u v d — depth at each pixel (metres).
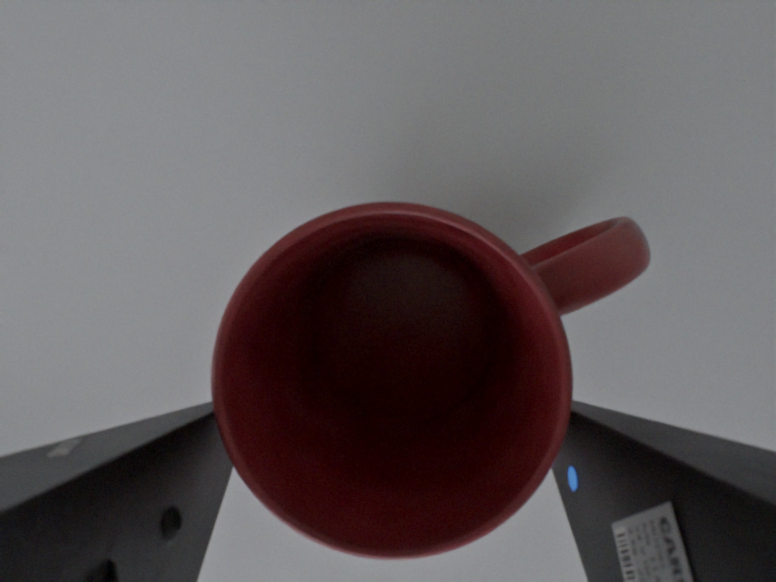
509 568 0.208
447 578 0.209
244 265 0.206
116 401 0.212
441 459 0.155
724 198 0.195
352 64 0.199
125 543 0.074
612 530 0.089
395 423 0.199
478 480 0.128
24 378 0.213
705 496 0.063
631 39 0.193
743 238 0.196
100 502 0.067
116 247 0.208
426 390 0.201
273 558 0.213
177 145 0.204
